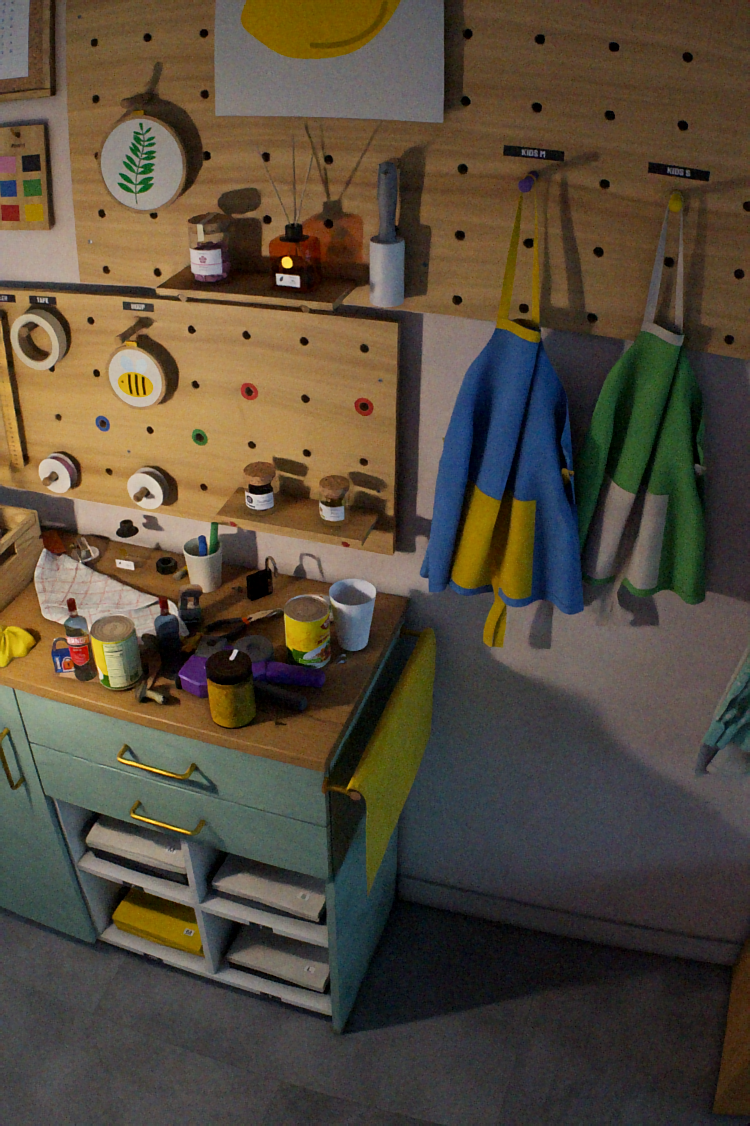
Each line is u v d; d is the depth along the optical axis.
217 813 1.639
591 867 2.082
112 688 1.589
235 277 1.519
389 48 1.263
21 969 2.071
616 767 1.909
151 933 2.047
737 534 1.571
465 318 1.522
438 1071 1.910
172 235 1.550
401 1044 1.969
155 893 1.889
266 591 1.829
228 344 1.629
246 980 1.997
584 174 1.310
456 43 1.259
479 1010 2.046
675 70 1.189
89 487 1.888
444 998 2.074
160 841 1.905
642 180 1.289
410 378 1.606
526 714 1.905
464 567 1.656
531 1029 2.000
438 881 2.256
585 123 1.270
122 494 1.871
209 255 1.457
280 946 2.025
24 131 1.539
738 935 2.072
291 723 1.542
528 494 1.543
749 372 1.424
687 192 1.278
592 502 1.551
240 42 1.316
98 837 1.904
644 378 1.436
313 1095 1.851
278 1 1.261
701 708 1.774
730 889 2.000
